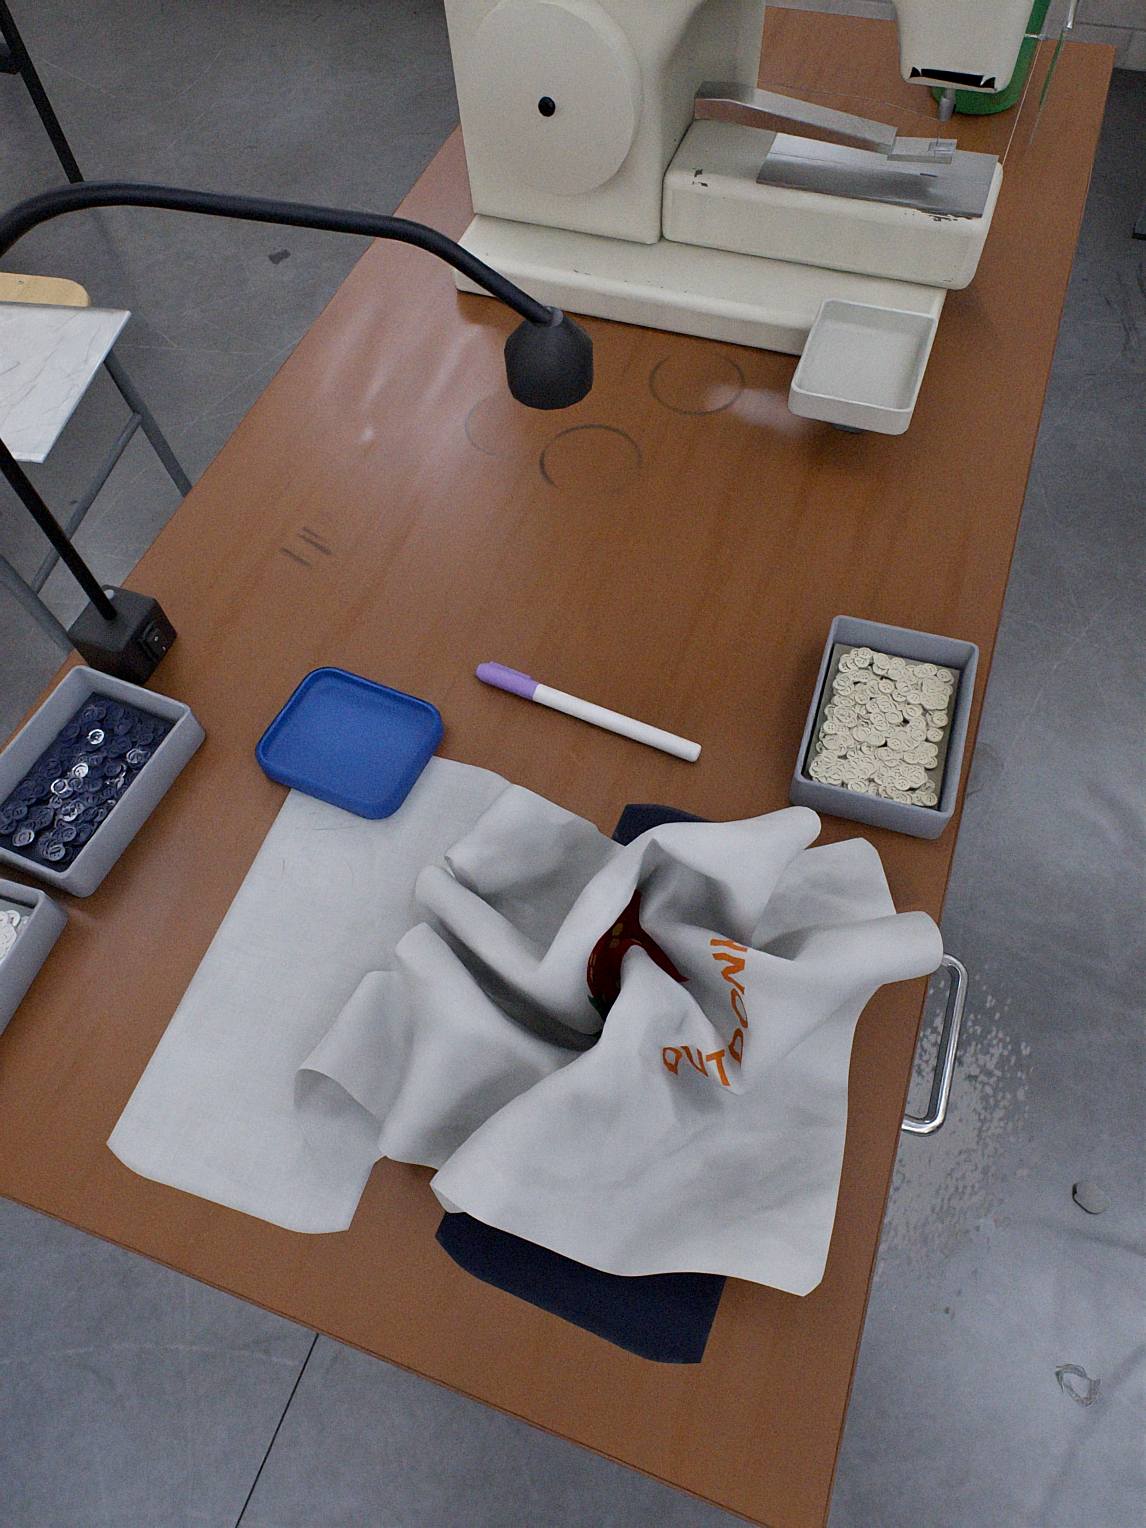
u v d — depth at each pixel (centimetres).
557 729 62.4
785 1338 45.8
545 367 47.7
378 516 72.0
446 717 63.2
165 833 60.0
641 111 71.1
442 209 90.0
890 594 66.5
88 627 62.9
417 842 58.9
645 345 79.9
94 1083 52.8
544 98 70.5
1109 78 95.5
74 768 60.8
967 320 79.6
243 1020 54.1
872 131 72.7
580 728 62.4
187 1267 48.3
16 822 59.2
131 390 150.6
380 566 69.7
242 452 75.8
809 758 59.6
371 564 69.8
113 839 58.1
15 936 55.5
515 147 74.4
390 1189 49.6
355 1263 48.1
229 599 68.8
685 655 64.8
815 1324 46.0
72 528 142.5
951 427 73.9
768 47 101.1
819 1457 43.6
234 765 62.2
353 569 69.6
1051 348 77.6
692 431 74.9
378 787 60.1
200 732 62.3
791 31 102.4
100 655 63.4
